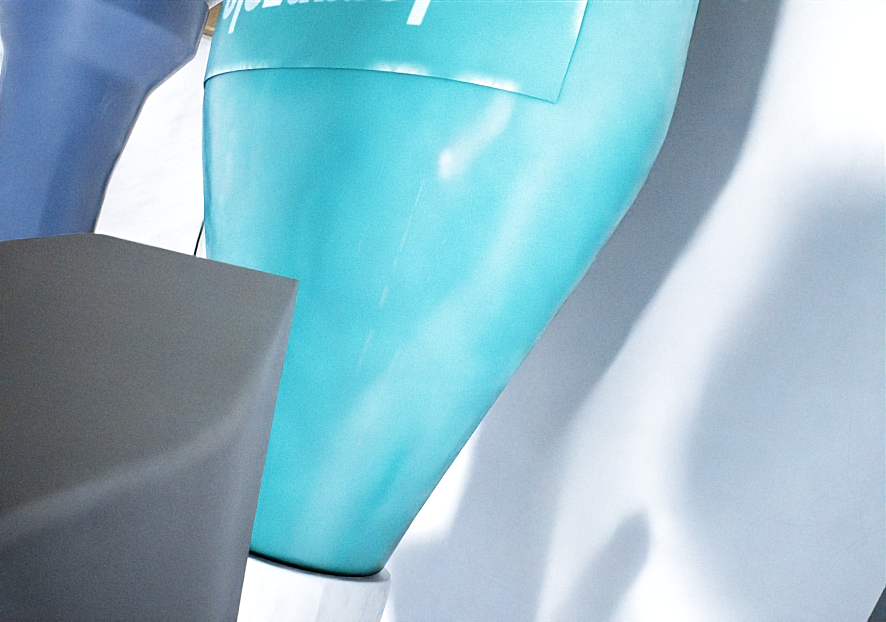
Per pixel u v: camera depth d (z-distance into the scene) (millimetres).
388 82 161
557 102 156
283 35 175
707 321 214
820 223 198
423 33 159
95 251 51
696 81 238
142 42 311
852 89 201
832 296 191
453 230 159
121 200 460
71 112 305
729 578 191
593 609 216
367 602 174
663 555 205
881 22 199
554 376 248
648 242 235
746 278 209
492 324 164
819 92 207
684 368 216
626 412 226
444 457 173
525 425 251
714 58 235
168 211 472
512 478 250
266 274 57
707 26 240
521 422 253
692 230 225
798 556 180
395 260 160
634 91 162
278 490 167
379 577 180
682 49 171
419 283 160
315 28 170
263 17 180
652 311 228
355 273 162
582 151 159
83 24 299
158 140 469
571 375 243
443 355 163
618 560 215
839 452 180
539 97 156
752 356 202
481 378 168
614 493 221
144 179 465
